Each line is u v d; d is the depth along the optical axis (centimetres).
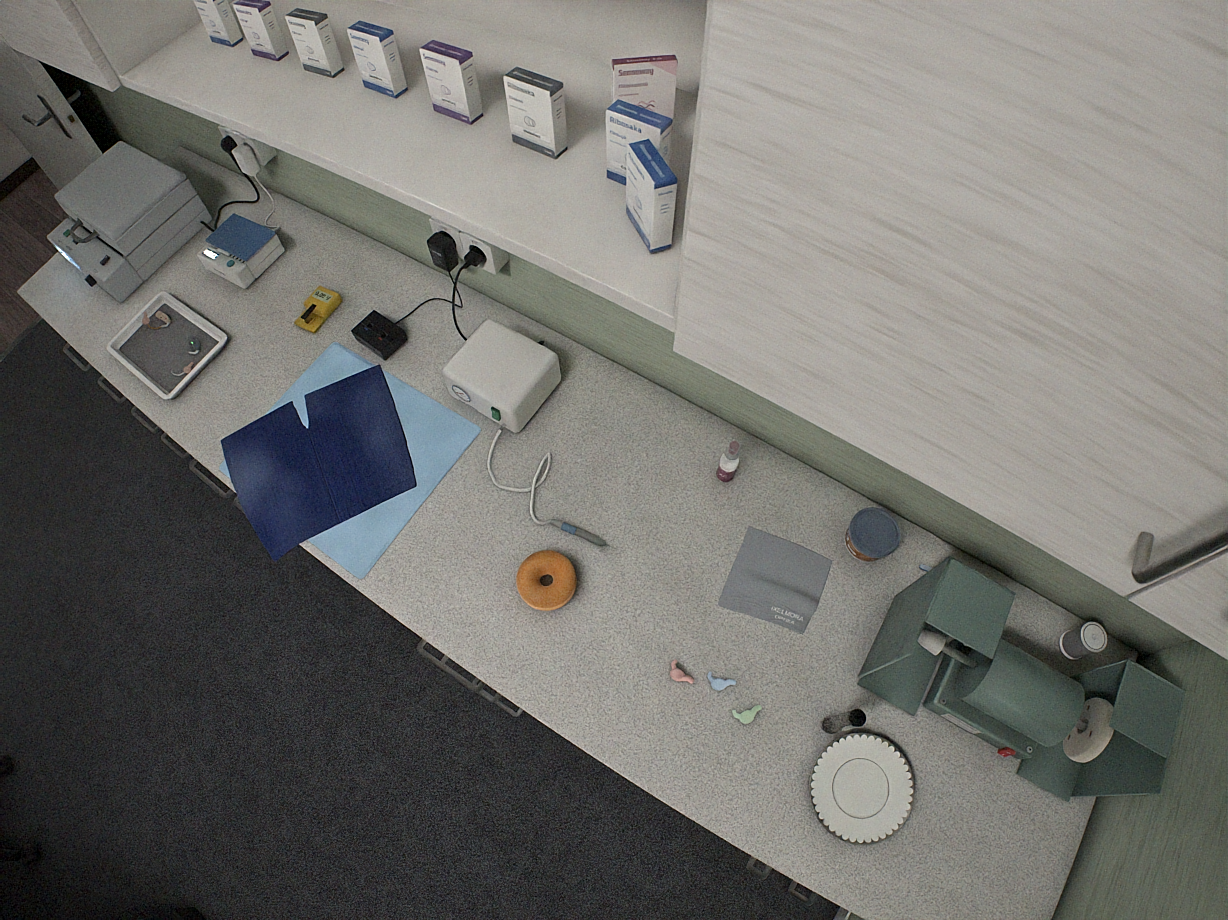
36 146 185.2
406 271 131.5
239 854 155.3
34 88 139.1
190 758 166.3
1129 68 19.5
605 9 62.2
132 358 121.6
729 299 43.4
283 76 68.7
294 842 157.9
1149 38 18.4
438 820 162.6
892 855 84.4
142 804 159.1
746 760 90.8
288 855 156.2
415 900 153.0
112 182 126.3
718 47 29.0
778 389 48.2
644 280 53.3
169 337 123.9
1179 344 26.6
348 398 116.9
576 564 103.9
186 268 133.3
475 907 152.9
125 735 167.7
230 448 112.1
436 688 178.6
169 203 127.2
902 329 36.8
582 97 65.0
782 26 26.4
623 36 64.0
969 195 27.9
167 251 133.0
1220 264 22.7
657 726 92.9
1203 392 27.5
